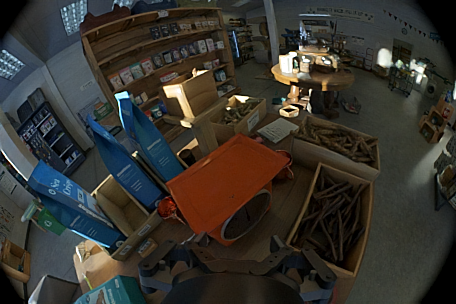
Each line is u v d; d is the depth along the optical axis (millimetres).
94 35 889
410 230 409
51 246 962
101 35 1012
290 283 58
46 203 172
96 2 1003
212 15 1997
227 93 2929
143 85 1914
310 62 1285
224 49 2503
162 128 2351
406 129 1135
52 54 1286
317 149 435
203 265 77
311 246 316
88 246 422
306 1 3403
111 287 231
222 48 2337
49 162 2115
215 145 533
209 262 77
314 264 72
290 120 794
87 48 856
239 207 222
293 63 1546
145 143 398
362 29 2665
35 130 1544
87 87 2579
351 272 159
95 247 420
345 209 303
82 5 809
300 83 1254
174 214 417
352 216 307
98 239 309
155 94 1921
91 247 419
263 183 246
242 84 3644
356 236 226
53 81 1666
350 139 435
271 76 3522
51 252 874
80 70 2211
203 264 77
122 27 1155
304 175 510
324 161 440
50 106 1796
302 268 90
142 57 1693
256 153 307
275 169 261
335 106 1941
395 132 1200
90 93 2720
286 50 4304
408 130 1103
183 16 1769
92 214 313
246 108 912
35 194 1738
